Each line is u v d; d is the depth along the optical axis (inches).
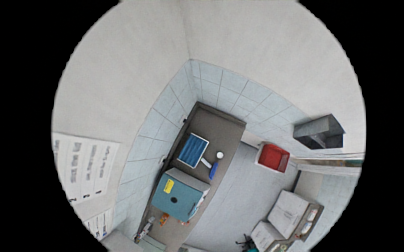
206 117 40.50
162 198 24.14
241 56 13.15
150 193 29.55
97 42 2.87
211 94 30.01
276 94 16.80
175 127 30.18
